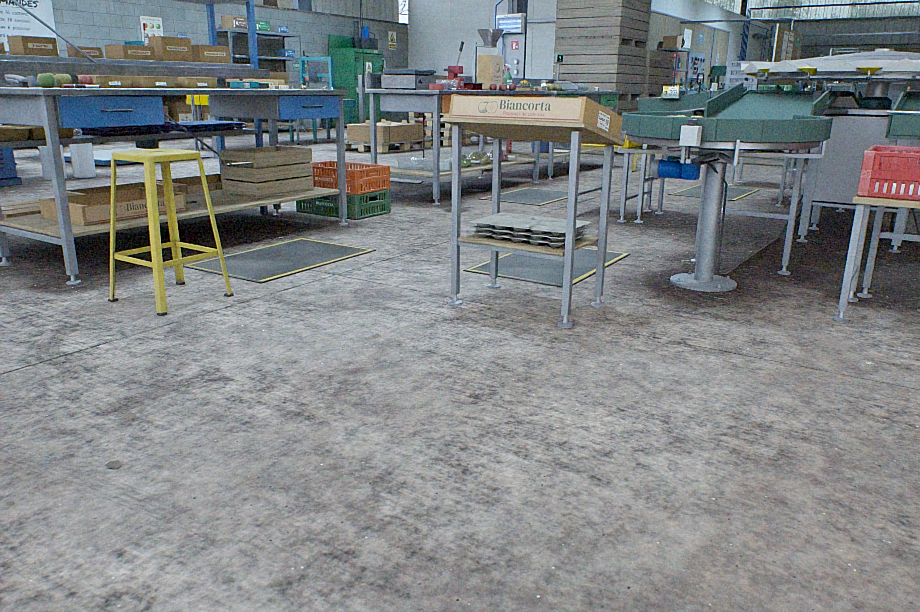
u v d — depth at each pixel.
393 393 2.265
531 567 1.452
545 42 16.254
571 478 1.785
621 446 1.948
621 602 1.356
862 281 3.675
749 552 1.508
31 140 3.917
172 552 1.484
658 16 15.578
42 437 1.957
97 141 4.190
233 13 13.746
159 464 1.826
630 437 1.999
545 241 2.935
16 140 3.877
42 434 1.974
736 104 4.133
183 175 7.556
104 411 2.116
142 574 1.417
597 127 2.791
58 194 3.306
